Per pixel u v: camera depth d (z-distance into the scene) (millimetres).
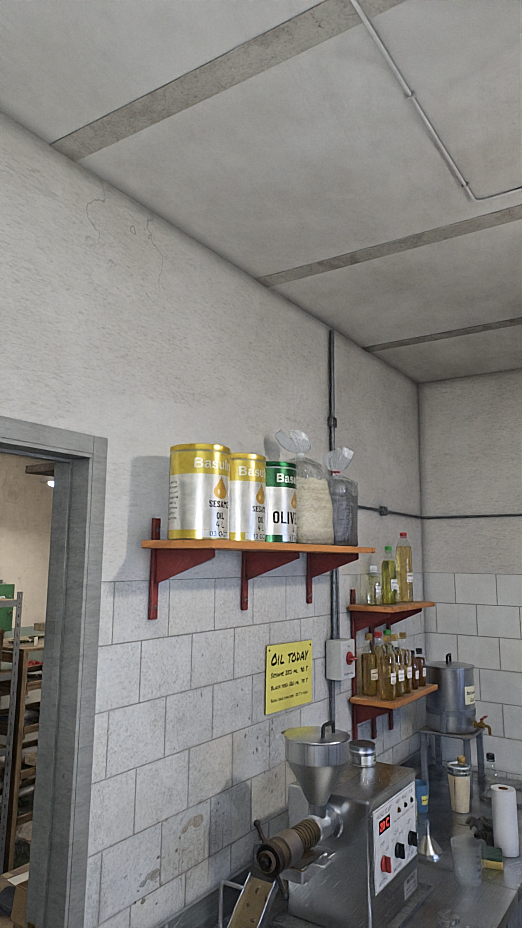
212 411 1971
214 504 1620
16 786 3421
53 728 1490
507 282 2248
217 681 1898
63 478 1581
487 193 1712
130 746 1599
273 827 2081
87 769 1482
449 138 1493
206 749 1835
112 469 1613
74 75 1313
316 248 2009
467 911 1888
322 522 2062
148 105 1388
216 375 2002
